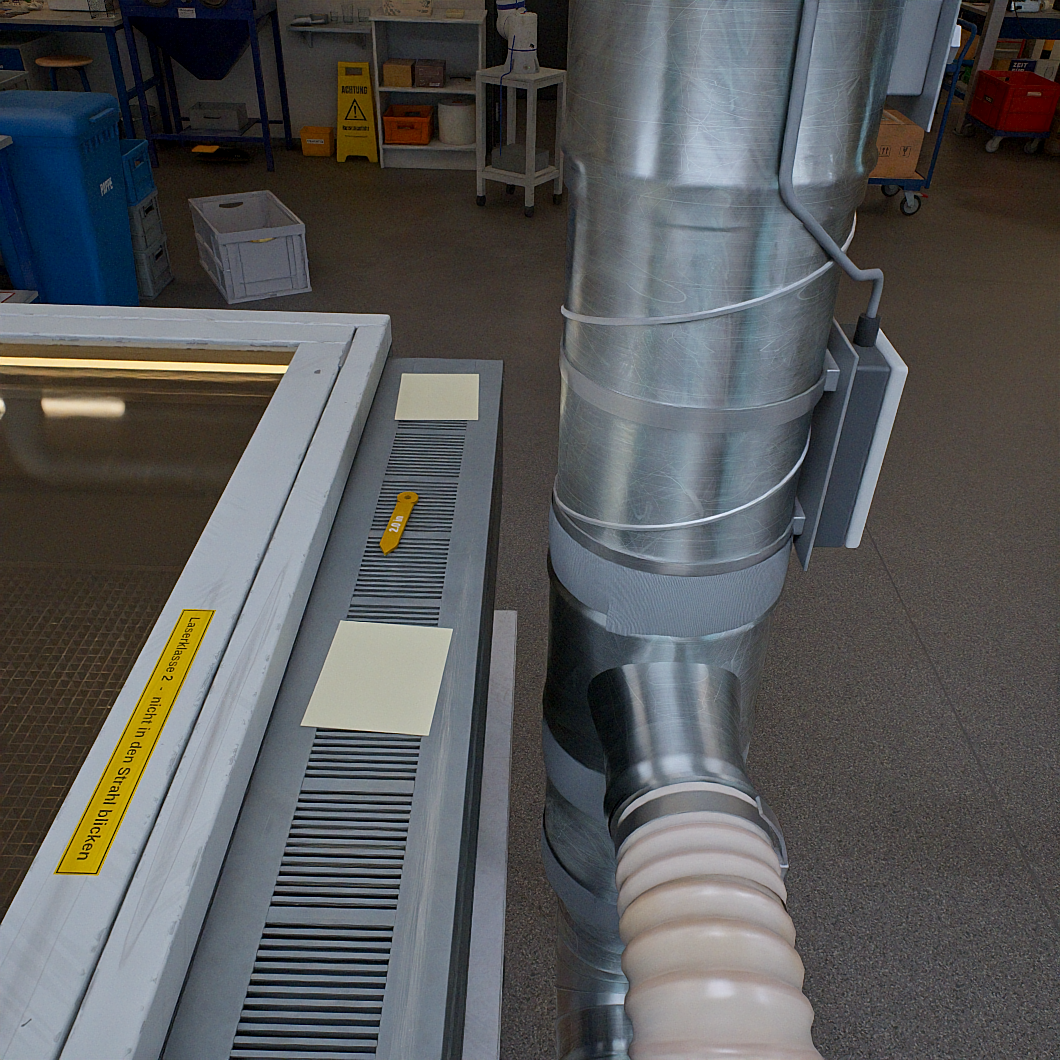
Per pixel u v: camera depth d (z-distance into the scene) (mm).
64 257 3740
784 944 541
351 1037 469
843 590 2748
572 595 721
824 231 536
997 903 1923
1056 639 2596
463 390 962
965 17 7795
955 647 2558
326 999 471
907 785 2166
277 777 554
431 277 4715
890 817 2092
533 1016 1710
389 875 504
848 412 644
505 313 4365
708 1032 499
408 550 739
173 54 5931
